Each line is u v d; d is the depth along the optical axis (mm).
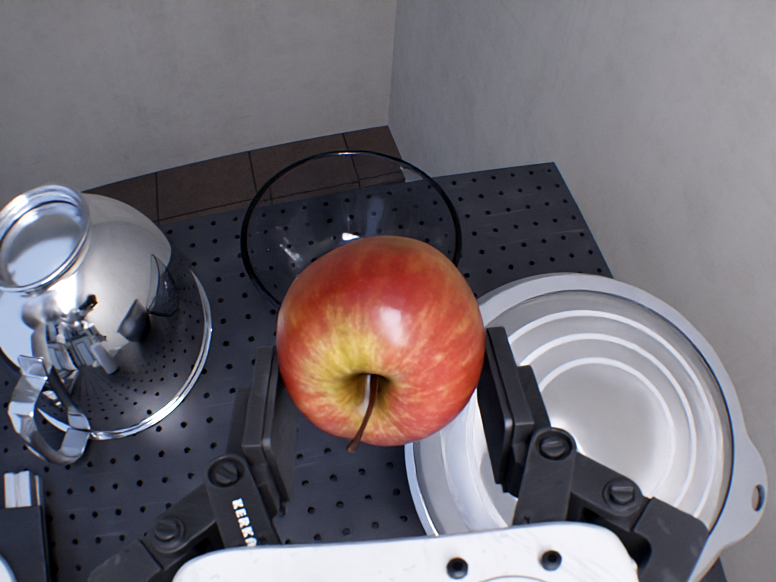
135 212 465
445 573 99
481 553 103
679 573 105
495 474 154
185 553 121
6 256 379
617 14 572
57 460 409
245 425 140
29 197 402
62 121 1335
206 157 1648
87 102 1317
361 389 150
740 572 527
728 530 313
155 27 1206
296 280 156
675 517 117
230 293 570
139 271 425
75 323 385
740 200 470
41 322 375
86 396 417
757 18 380
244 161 1658
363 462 491
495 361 155
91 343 395
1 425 476
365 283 138
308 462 488
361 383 151
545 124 821
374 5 1352
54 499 447
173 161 1616
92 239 400
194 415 503
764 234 447
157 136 1511
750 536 509
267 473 138
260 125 1608
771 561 475
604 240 742
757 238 458
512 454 139
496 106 972
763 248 452
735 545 536
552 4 698
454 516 320
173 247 494
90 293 390
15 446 468
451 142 1244
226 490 126
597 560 98
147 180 1608
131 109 1396
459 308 144
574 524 107
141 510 456
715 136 482
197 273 580
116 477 466
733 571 540
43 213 399
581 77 690
